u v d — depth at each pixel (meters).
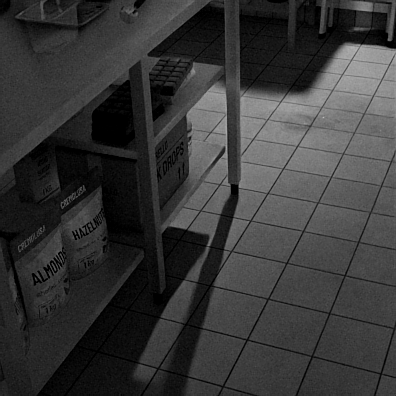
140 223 2.391
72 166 2.374
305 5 4.536
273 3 4.218
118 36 1.988
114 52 1.896
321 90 3.769
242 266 2.610
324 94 3.730
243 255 2.662
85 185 2.179
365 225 2.790
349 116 3.524
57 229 2.067
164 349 2.285
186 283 2.542
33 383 1.889
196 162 2.777
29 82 1.759
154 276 2.388
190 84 2.584
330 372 2.185
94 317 2.113
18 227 2.149
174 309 2.435
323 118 3.516
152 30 2.017
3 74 1.803
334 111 3.572
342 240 2.717
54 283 2.039
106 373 2.210
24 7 2.207
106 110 2.231
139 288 2.528
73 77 1.775
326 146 3.294
